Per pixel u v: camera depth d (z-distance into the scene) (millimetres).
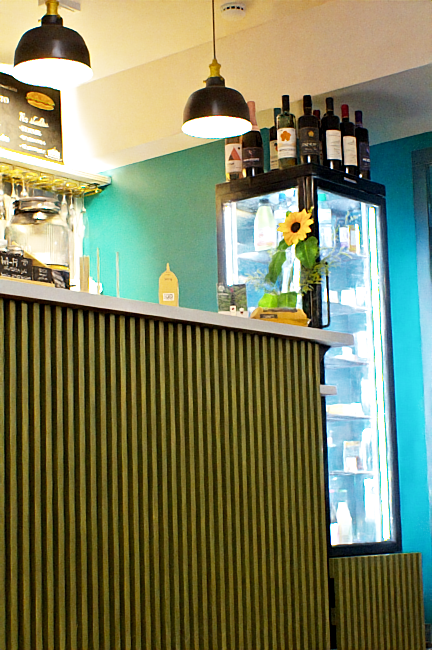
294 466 4448
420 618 5061
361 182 5177
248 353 4304
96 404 3765
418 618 5040
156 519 3876
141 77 5844
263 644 4195
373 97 5241
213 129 4517
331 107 5126
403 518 5628
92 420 3721
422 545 5554
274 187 5032
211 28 5451
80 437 3678
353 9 5117
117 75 5945
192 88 5635
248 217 5621
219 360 4207
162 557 3886
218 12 5280
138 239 6036
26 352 3560
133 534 3798
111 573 3722
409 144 5791
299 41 5277
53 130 5969
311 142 4992
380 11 5032
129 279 6049
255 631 4168
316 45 5219
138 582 3786
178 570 3923
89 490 3690
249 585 4168
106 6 5185
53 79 3952
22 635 3440
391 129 5684
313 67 5218
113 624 3698
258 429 4297
